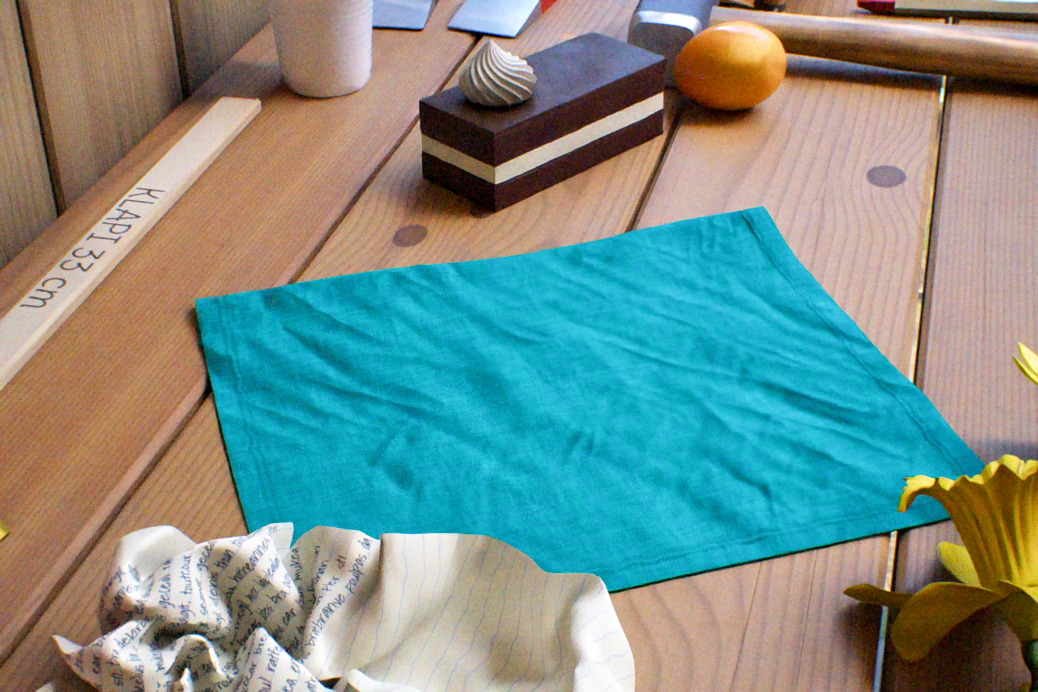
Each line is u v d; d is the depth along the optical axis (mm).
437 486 550
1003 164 759
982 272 673
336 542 475
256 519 536
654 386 601
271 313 642
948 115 808
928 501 540
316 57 816
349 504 541
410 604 463
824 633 488
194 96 837
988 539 463
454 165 731
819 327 633
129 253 695
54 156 727
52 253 695
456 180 734
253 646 454
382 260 687
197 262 687
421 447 570
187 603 460
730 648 483
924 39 825
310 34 808
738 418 583
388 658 476
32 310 639
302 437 576
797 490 546
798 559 518
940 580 508
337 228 713
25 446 575
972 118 803
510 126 705
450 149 728
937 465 557
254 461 564
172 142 789
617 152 769
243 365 616
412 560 462
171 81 828
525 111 717
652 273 669
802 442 568
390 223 715
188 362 621
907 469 556
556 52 775
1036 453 565
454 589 483
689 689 469
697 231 692
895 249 690
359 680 443
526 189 731
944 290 661
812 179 748
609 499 543
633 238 686
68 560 524
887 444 568
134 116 794
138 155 777
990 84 839
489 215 721
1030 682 466
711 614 496
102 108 762
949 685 469
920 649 460
